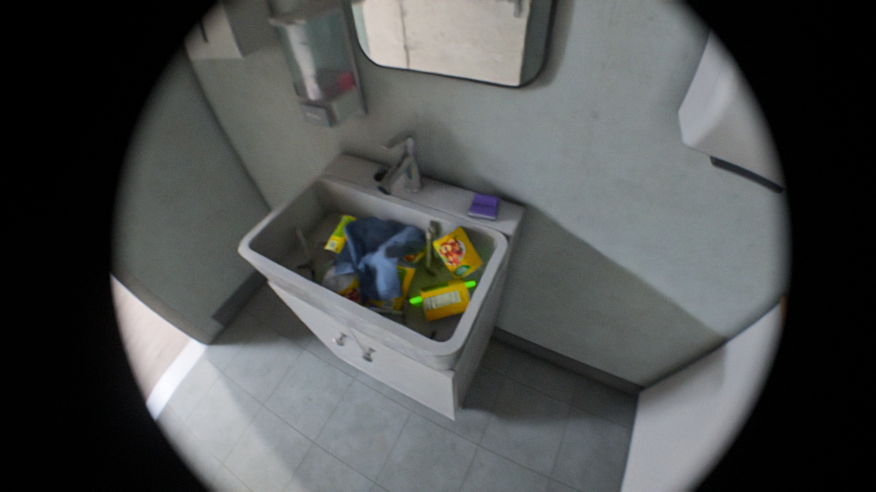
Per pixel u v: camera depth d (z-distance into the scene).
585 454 1.079
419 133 0.717
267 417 1.174
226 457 1.060
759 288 0.577
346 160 0.857
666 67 0.402
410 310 0.689
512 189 0.717
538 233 0.784
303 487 1.016
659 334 0.855
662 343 0.879
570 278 0.857
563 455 1.082
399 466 1.073
